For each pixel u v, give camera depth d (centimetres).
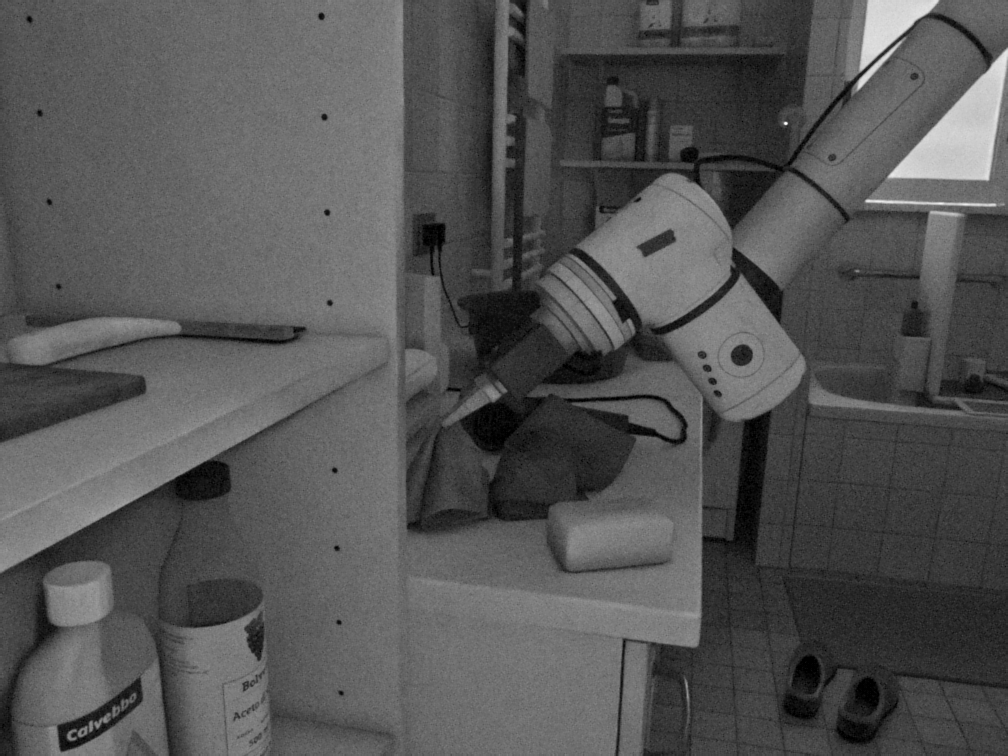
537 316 75.5
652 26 287.7
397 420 59.9
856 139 84.4
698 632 62.2
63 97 59.2
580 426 92.6
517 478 80.6
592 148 316.0
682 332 75.7
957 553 252.4
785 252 86.7
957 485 247.7
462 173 186.0
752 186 307.5
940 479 248.3
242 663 54.4
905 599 243.9
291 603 65.4
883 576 258.7
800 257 87.5
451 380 131.9
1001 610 239.2
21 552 27.1
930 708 193.5
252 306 60.1
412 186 154.8
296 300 59.2
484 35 195.0
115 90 58.3
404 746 67.4
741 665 208.6
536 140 209.8
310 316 59.3
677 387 131.7
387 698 65.6
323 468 62.0
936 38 82.7
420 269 162.9
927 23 84.0
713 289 74.0
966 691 200.5
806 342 244.9
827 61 226.4
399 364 59.3
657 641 62.9
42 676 40.0
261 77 55.9
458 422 76.5
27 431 34.6
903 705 194.3
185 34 56.3
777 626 227.8
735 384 76.4
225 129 57.3
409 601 66.5
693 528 77.3
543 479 80.6
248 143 57.2
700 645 217.2
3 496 28.0
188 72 56.9
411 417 84.1
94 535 67.7
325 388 48.9
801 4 255.4
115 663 42.4
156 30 56.7
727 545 278.6
